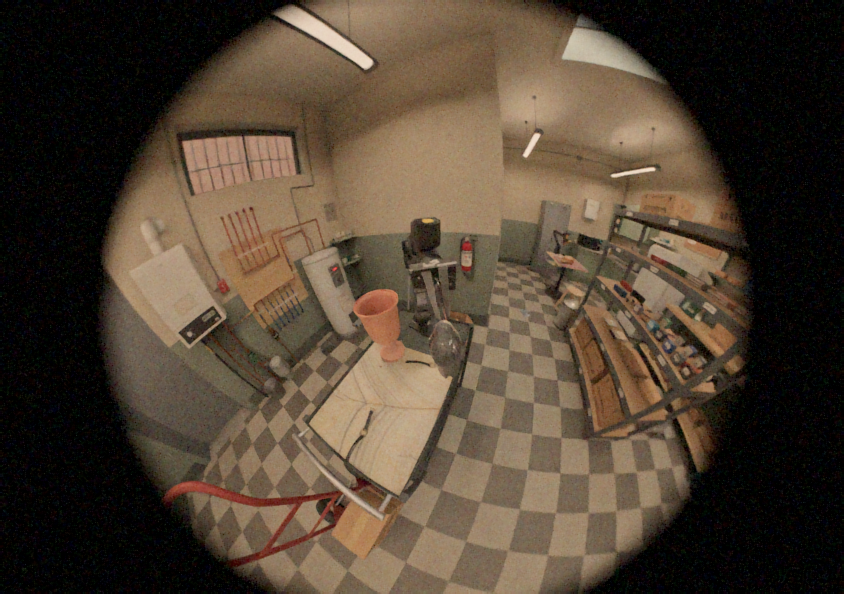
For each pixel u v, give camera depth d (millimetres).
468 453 842
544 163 2031
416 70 484
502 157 862
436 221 314
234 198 604
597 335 935
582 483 372
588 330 1163
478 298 1811
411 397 516
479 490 593
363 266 2328
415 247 356
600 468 383
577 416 817
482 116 682
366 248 2083
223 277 716
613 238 2013
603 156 1180
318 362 1646
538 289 2632
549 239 2686
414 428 419
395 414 463
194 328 408
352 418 443
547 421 890
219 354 697
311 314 1804
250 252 921
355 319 1976
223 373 712
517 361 1475
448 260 311
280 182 956
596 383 873
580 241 2391
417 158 1126
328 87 539
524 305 2266
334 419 432
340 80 503
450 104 682
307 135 920
